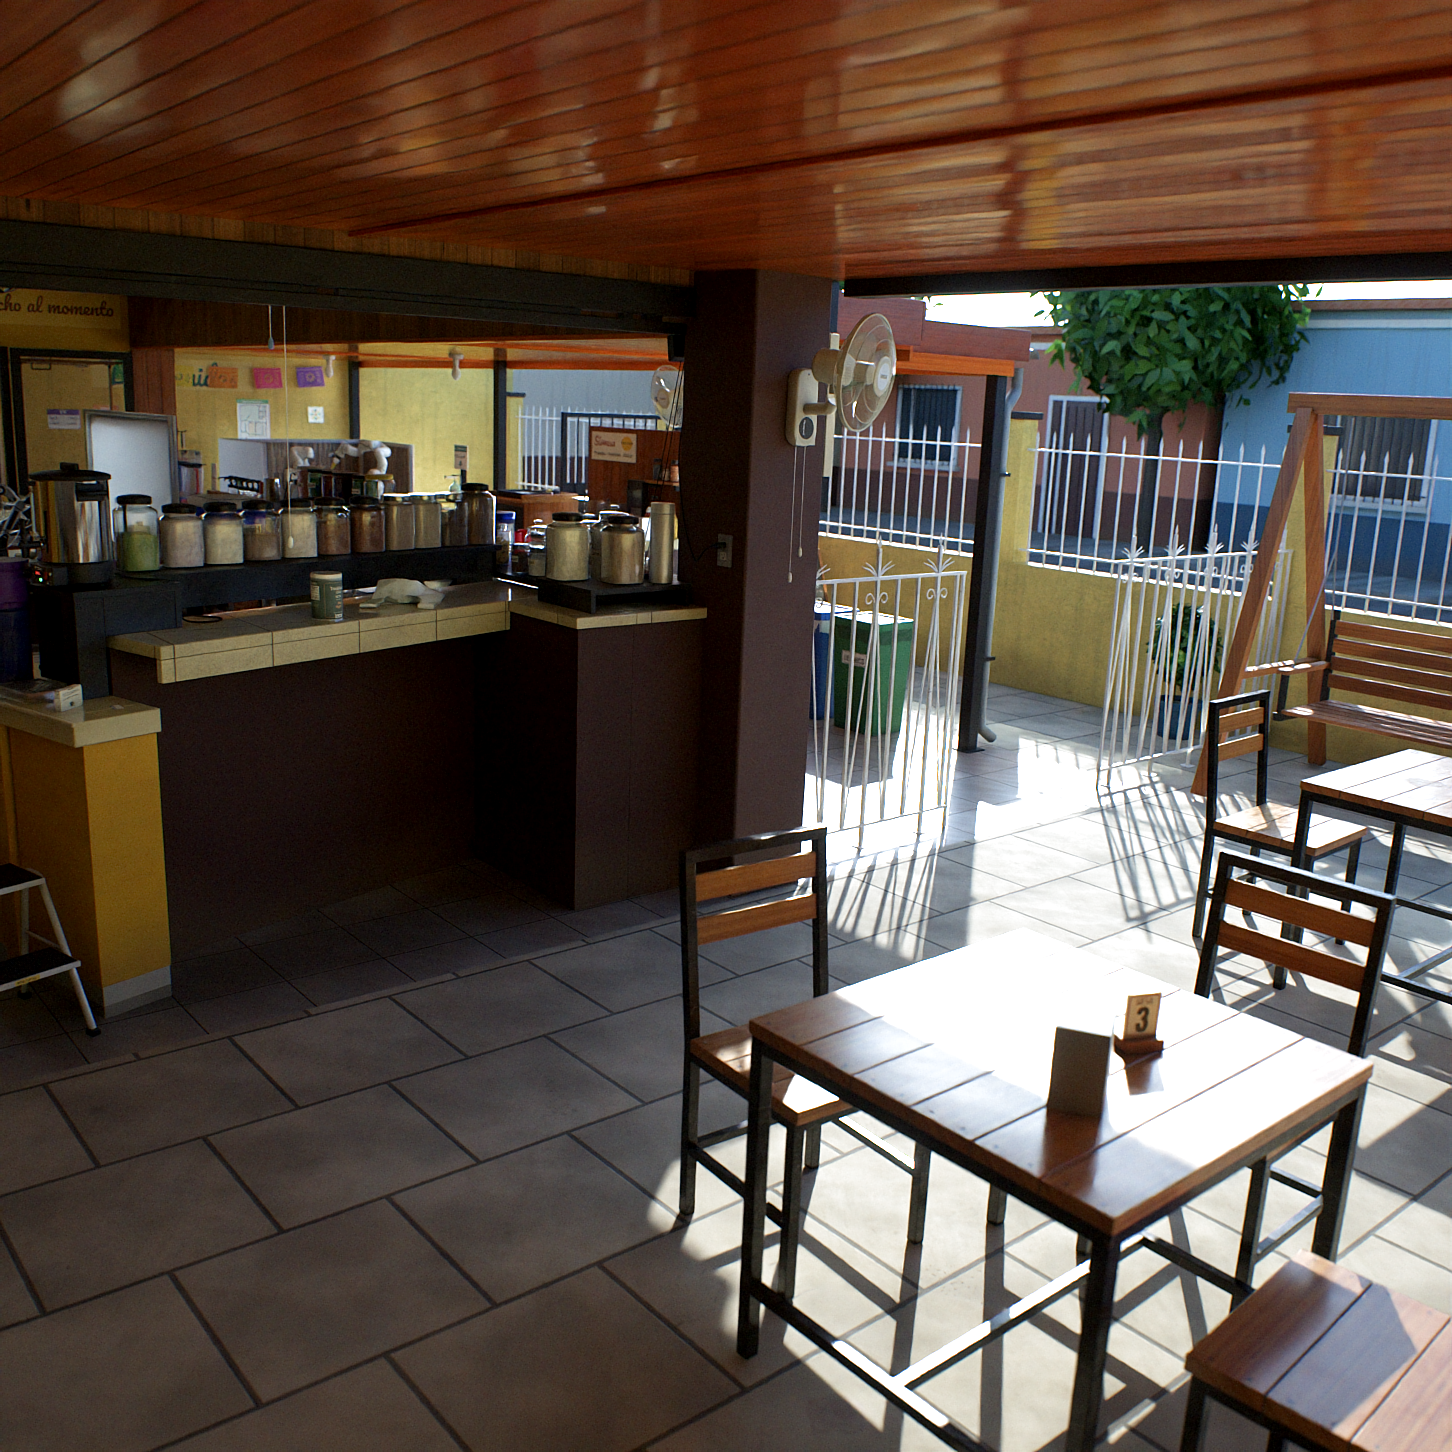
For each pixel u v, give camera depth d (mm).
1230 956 4804
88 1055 3751
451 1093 3645
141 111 2283
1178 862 5814
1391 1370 2023
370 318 7231
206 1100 3547
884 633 7677
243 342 8610
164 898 4065
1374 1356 2054
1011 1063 2390
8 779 4043
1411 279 3439
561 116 2230
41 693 3933
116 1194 3110
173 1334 2655
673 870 5255
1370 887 5588
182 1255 2903
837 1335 2748
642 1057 3895
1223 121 2039
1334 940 4990
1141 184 2628
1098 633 8813
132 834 3941
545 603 5004
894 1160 3090
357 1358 2618
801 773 5280
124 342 10322
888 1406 2552
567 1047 3935
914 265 4307
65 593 3930
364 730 4934
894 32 1647
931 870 5588
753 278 4663
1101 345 18422
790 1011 2556
